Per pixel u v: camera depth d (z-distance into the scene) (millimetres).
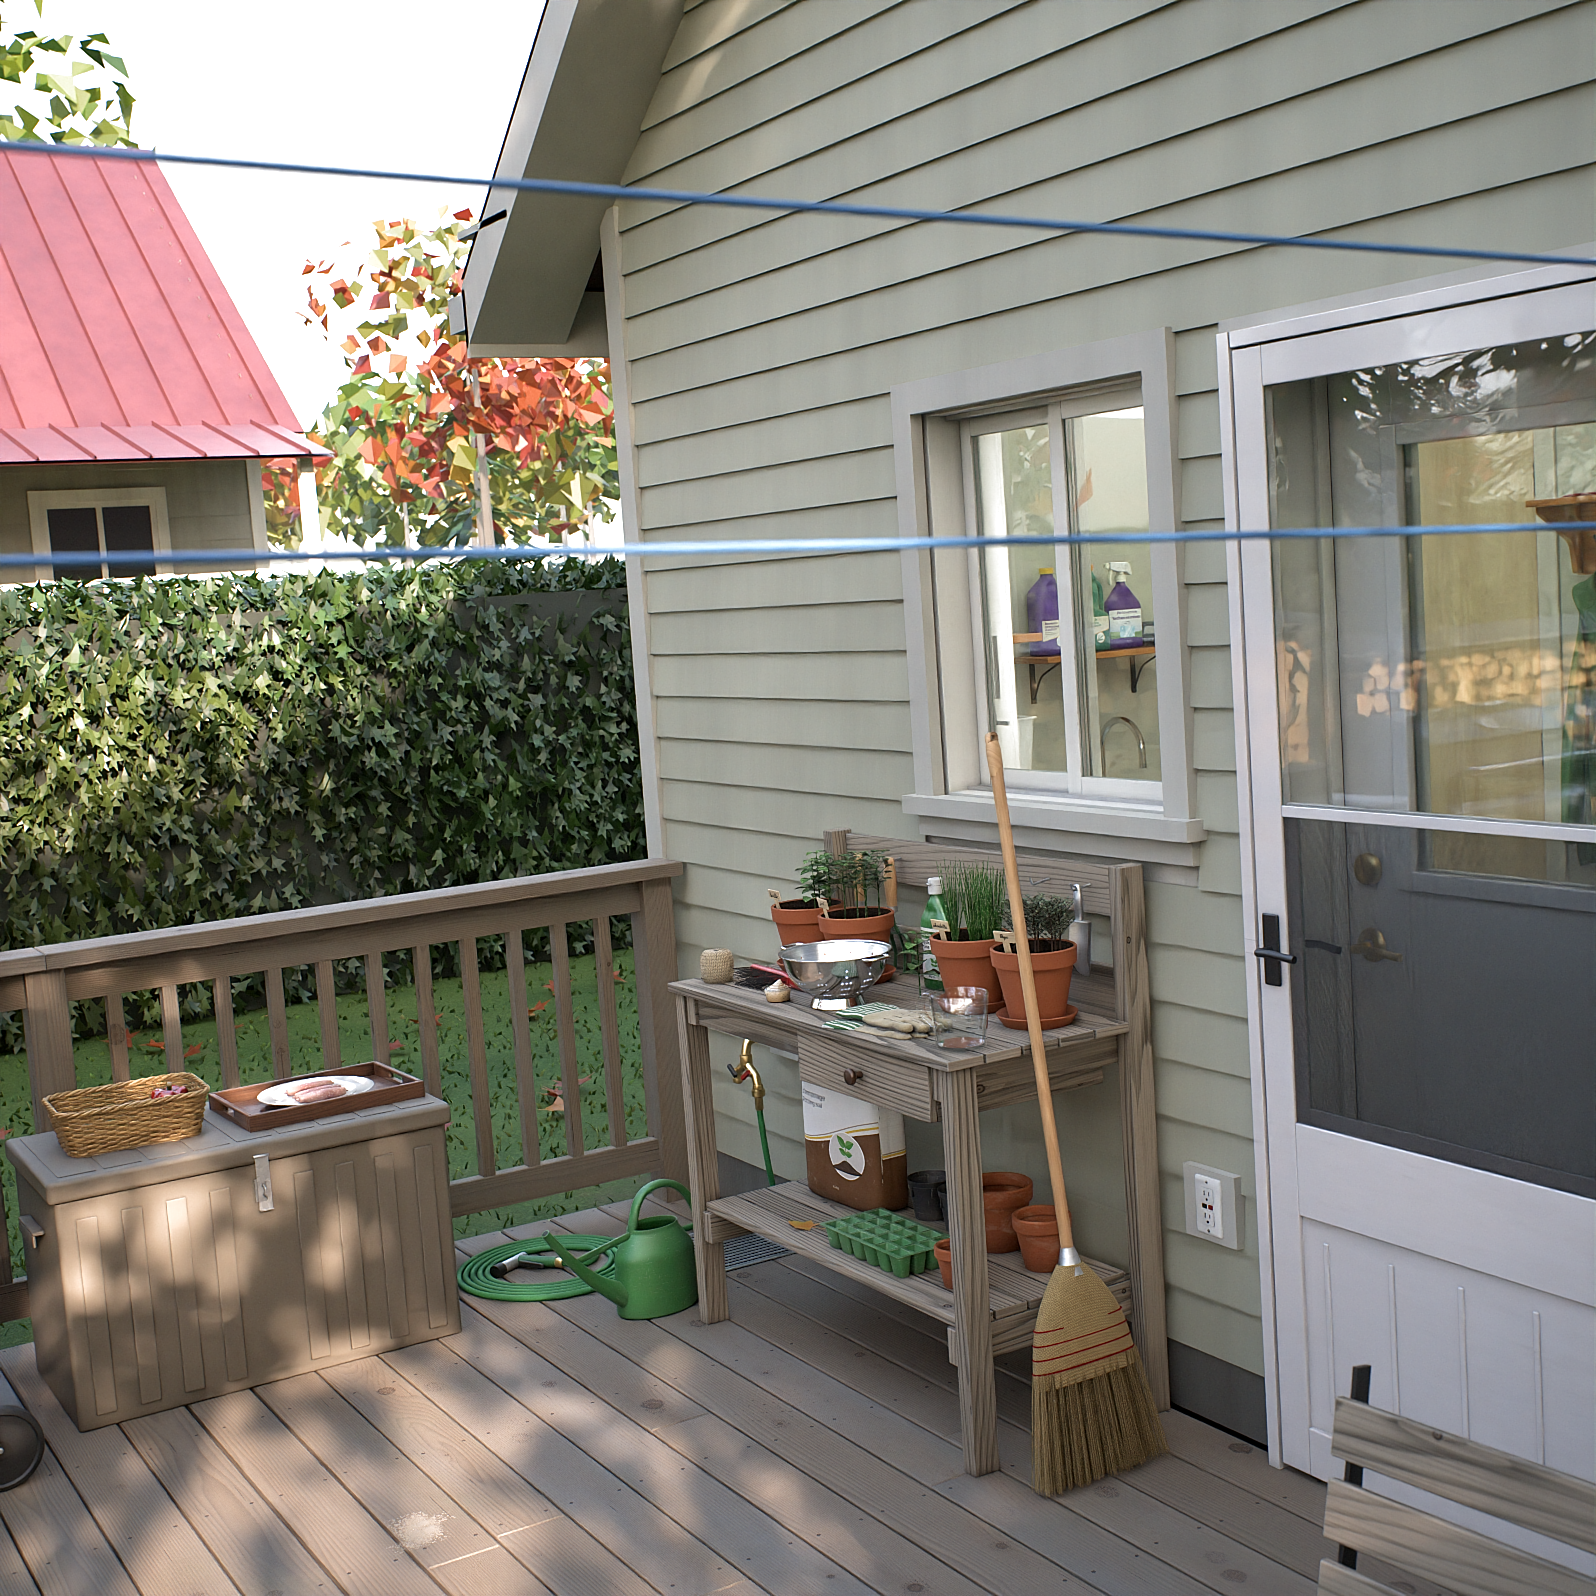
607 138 5342
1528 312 2998
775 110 4778
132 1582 3614
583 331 5938
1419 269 3218
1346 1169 3512
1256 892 3632
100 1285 4293
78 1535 3811
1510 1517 1870
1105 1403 3771
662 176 5294
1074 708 4199
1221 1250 3894
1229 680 3694
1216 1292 3908
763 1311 4742
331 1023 5135
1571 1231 3118
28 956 4697
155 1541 3763
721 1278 4688
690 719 5488
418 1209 4663
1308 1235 3623
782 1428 4075
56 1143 4547
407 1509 3824
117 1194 4307
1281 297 3477
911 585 4488
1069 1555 3469
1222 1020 3819
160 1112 4465
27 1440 4044
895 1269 4061
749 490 5086
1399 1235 3424
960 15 4145
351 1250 4579
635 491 5587
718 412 5171
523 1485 3894
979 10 4089
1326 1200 3562
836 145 4594
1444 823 3243
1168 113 3664
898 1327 4582
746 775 5255
